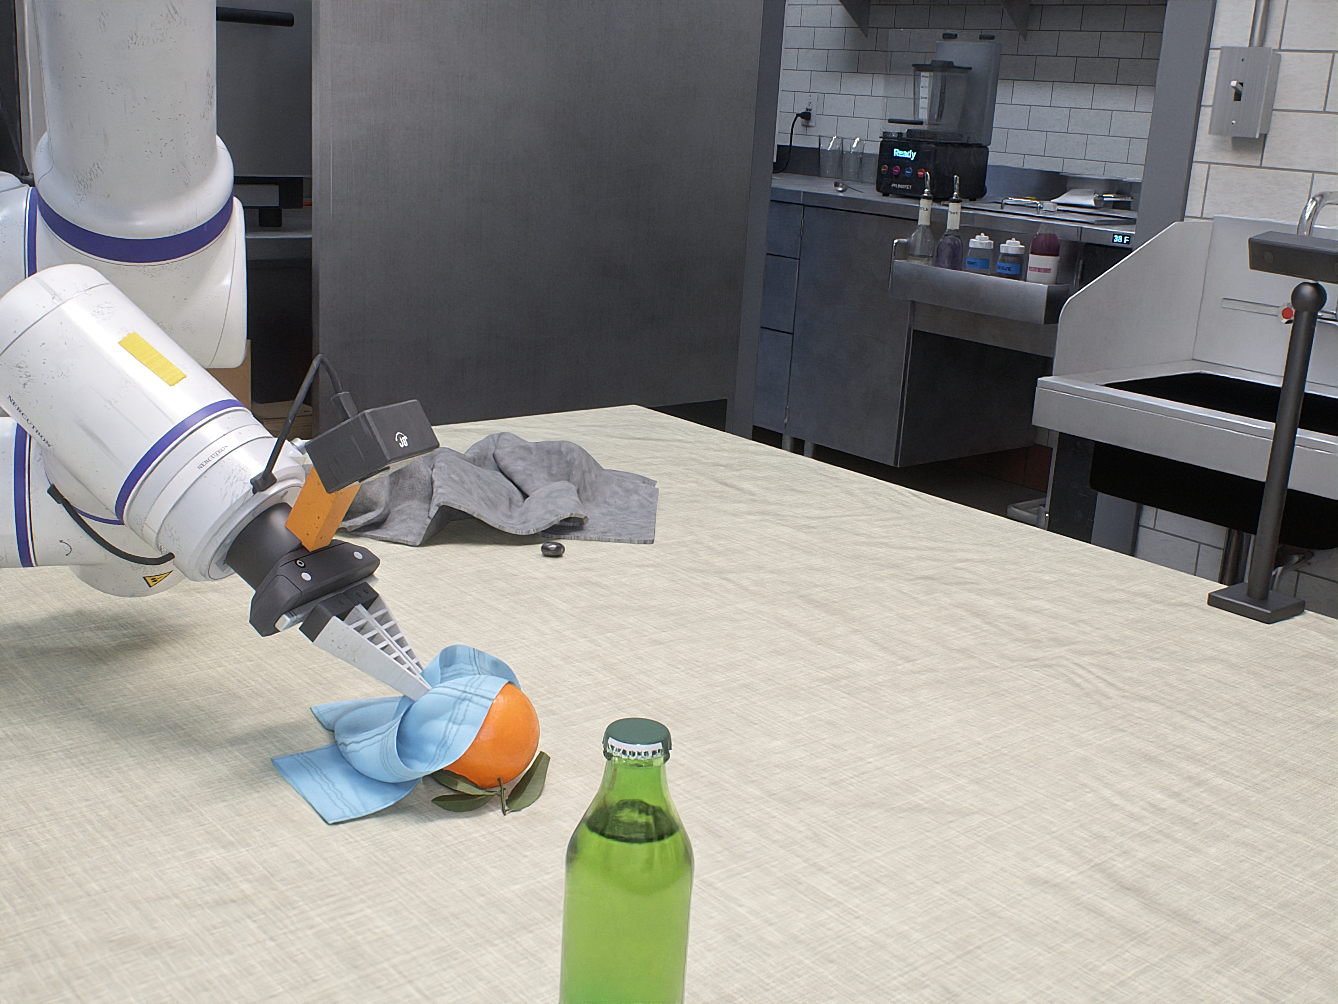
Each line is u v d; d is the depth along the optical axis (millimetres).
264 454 890
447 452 1548
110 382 874
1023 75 4745
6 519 960
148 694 999
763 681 1089
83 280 905
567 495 1418
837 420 4580
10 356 880
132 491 872
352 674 1054
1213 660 1190
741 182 2861
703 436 1852
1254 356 2029
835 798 913
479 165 2483
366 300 2409
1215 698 1111
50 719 953
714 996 705
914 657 1155
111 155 1170
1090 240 3816
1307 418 1911
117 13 1070
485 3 2418
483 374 2588
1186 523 2173
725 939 753
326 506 879
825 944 755
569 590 1258
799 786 926
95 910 743
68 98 1138
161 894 761
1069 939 773
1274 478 1285
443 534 1389
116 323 894
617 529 1425
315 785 883
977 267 4003
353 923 746
